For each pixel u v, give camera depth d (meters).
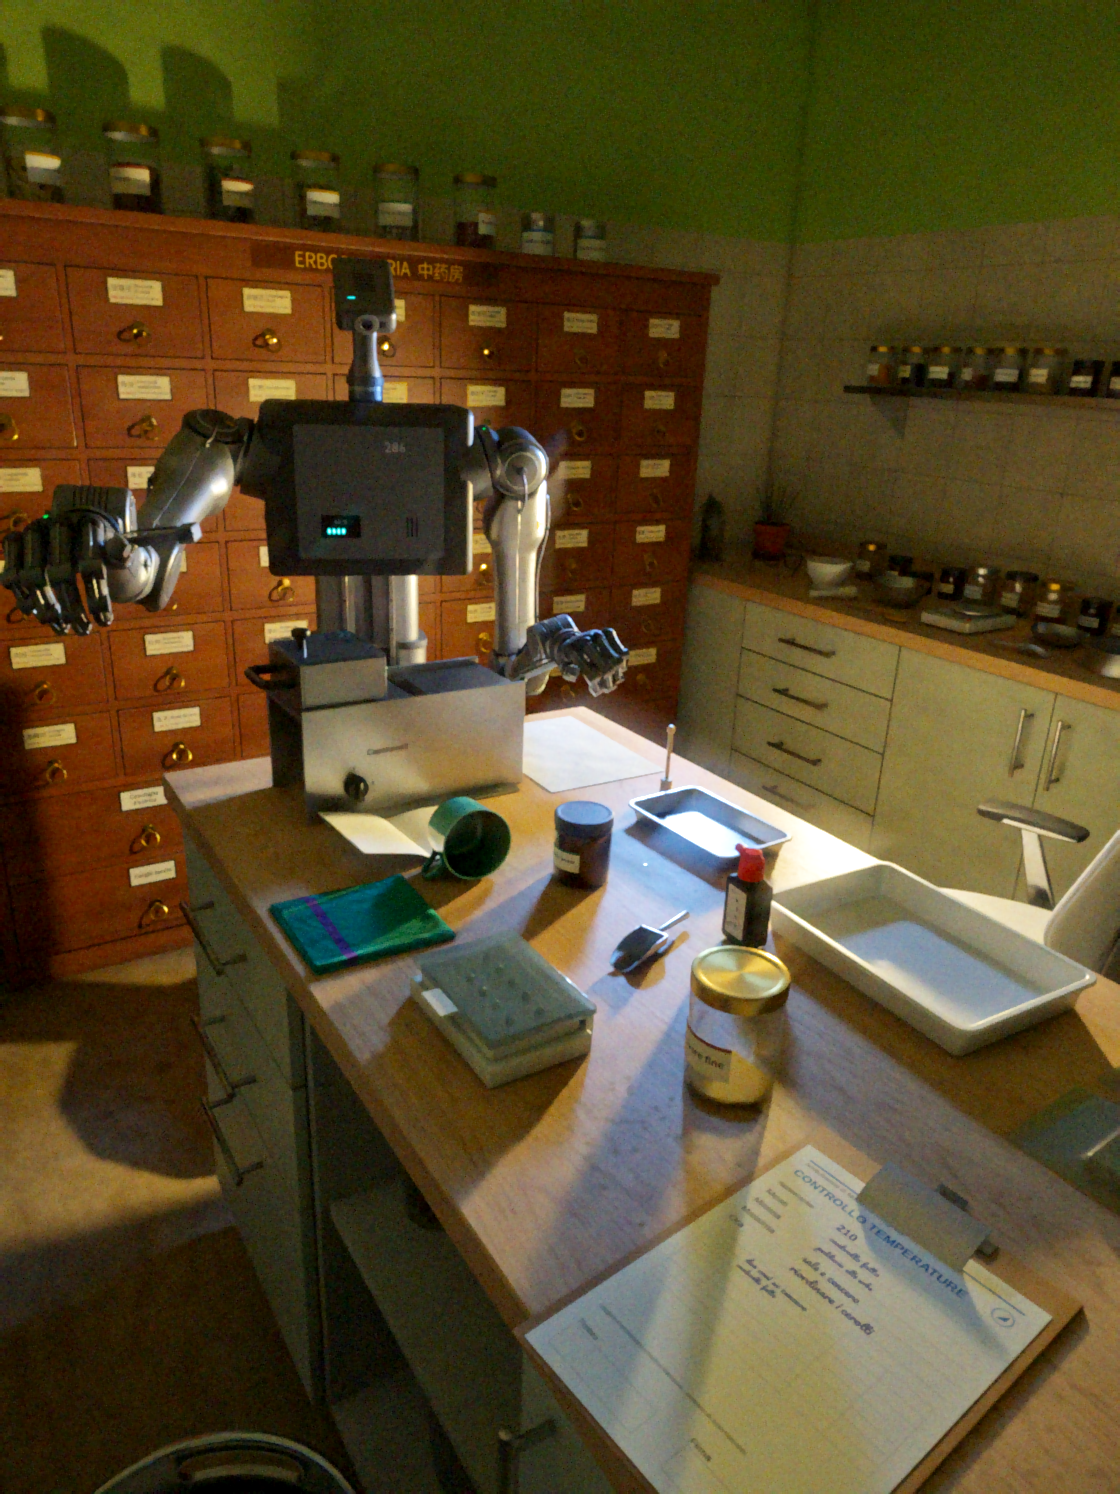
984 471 3.110
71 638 2.324
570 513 2.926
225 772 1.574
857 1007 1.058
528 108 2.961
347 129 2.722
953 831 2.636
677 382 2.983
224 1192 1.786
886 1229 0.779
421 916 1.183
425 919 1.177
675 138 3.238
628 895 1.261
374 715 1.413
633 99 3.123
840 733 2.912
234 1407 1.549
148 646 2.418
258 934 1.189
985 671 2.485
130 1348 1.632
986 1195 0.820
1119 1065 0.985
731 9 3.202
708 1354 0.674
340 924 1.160
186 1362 1.614
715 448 3.705
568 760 1.678
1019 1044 1.010
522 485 1.884
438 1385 1.090
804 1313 0.706
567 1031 0.956
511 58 2.891
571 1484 0.733
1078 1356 0.688
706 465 3.707
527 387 2.732
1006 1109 0.919
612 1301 0.709
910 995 1.010
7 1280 1.741
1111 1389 0.666
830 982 1.099
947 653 2.543
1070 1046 1.010
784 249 3.593
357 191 2.784
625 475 2.986
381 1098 0.900
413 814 1.443
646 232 3.286
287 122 2.641
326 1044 1.019
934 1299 0.721
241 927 1.350
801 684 3.012
